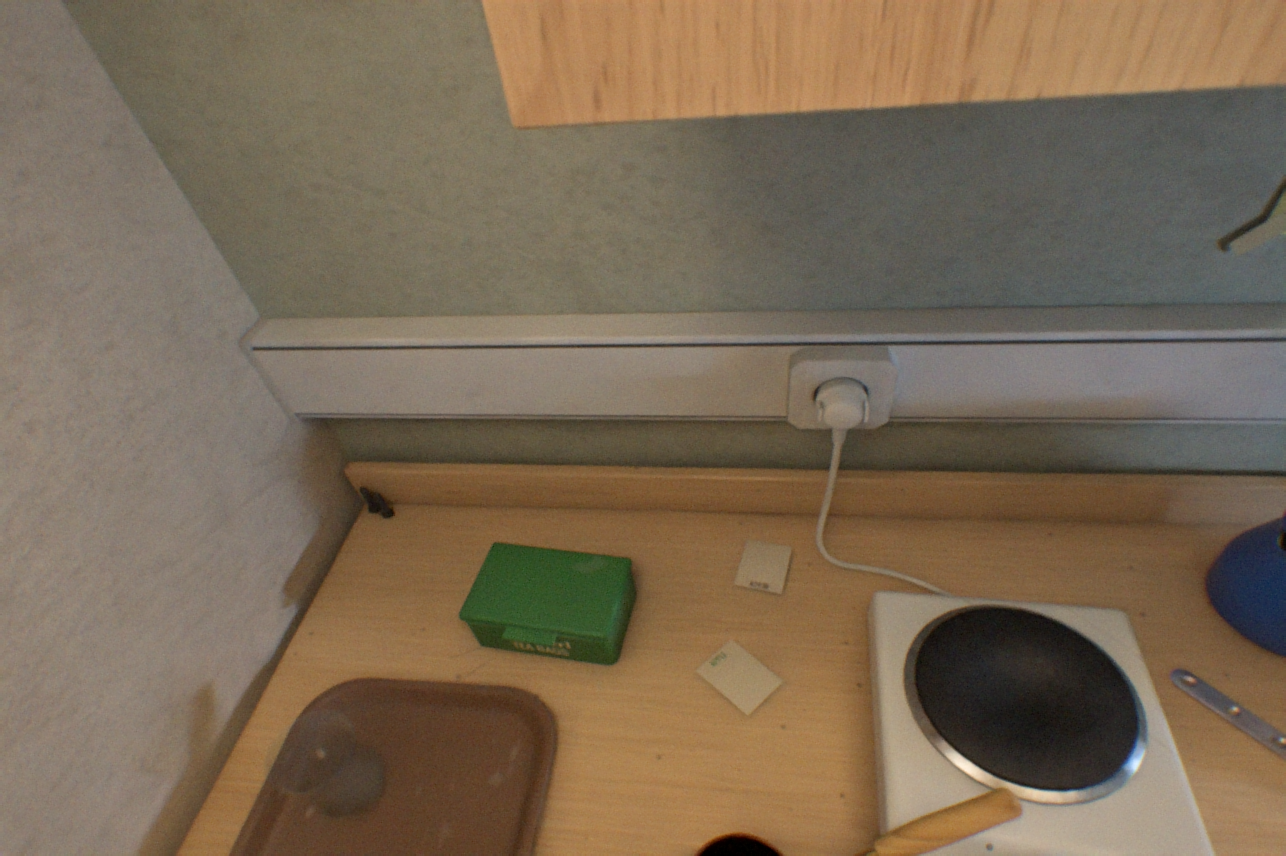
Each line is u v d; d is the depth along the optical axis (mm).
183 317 555
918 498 685
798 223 515
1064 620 551
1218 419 560
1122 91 164
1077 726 480
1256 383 530
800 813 519
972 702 499
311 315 633
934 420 597
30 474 439
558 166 502
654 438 706
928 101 170
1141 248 501
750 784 537
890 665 537
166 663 542
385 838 529
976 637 535
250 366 629
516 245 555
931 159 470
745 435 688
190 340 562
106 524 491
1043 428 640
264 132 507
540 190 518
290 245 578
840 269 540
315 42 457
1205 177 460
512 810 535
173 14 454
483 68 458
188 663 563
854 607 640
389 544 747
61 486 458
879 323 548
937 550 676
